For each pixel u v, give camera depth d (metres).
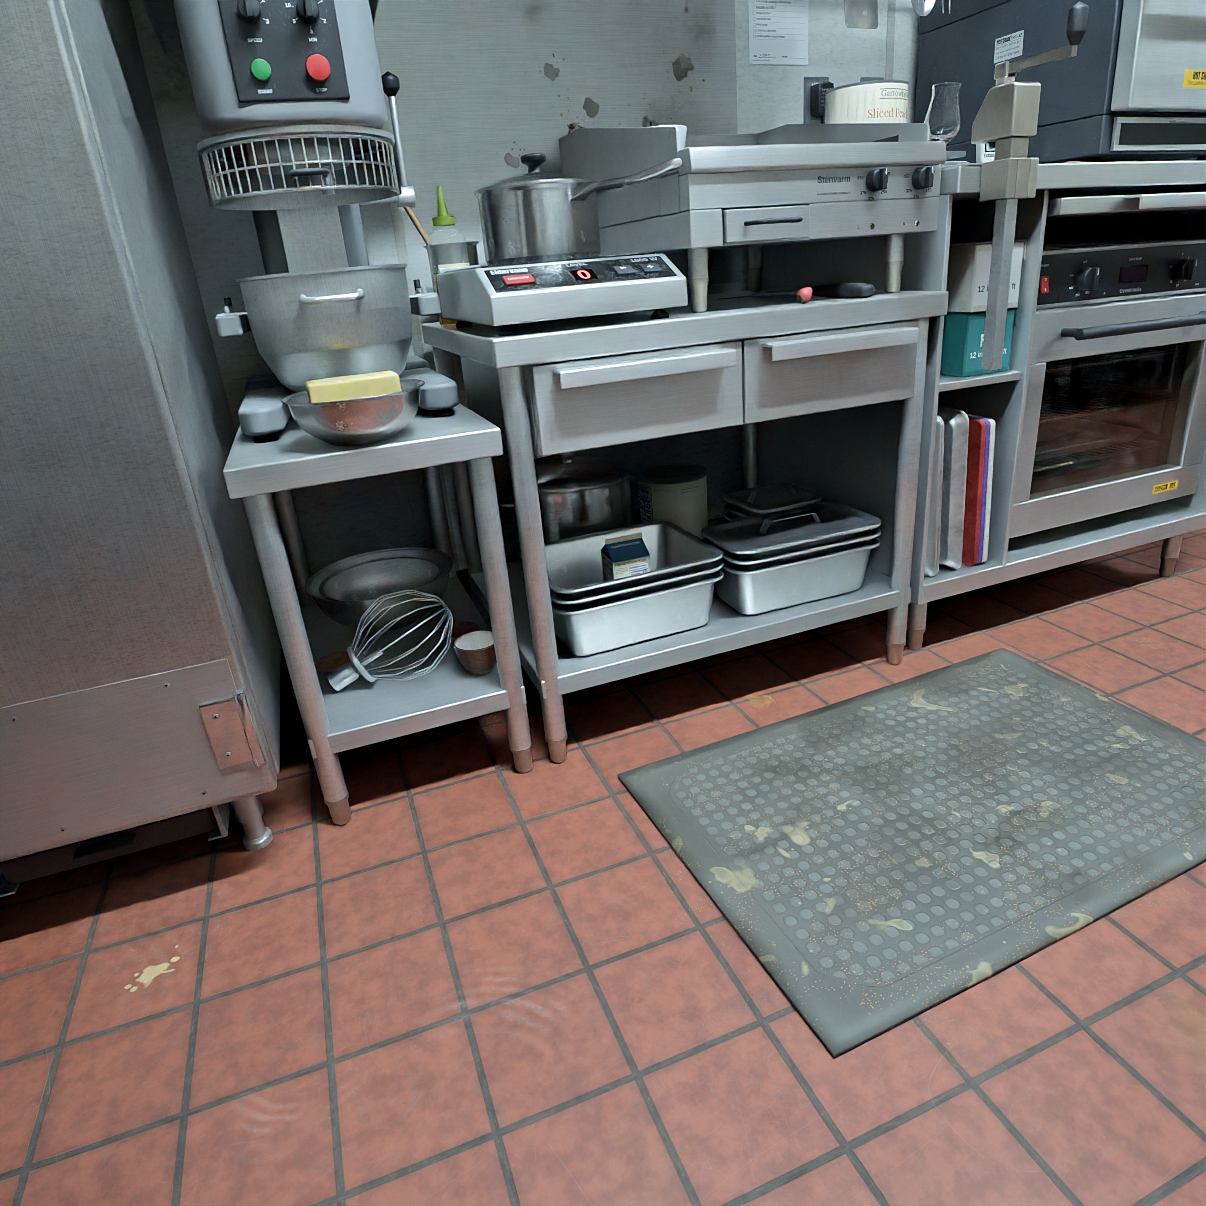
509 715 1.312
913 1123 0.763
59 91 0.759
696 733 1.436
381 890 1.125
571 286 1.099
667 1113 0.794
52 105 0.760
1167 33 1.379
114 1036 0.925
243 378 1.590
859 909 1.011
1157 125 1.493
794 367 1.261
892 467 1.543
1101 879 1.020
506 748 1.440
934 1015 0.871
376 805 1.311
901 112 1.476
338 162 1.063
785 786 1.259
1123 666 1.528
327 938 1.048
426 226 1.614
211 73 0.968
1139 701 1.411
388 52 1.483
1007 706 1.417
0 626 0.902
